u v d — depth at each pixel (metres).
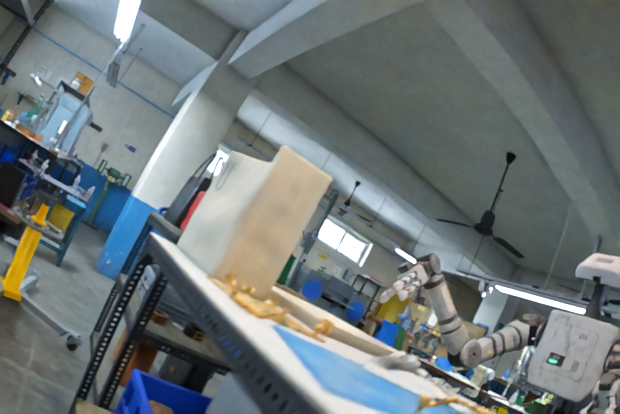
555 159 2.811
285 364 0.423
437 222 6.232
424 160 5.390
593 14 1.835
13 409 1.082
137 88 7.102
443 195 6.208
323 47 4.006
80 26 6.383
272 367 0.416
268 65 3.893
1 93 5.823
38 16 1.634
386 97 4.356
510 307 7.338
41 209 1.924
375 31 3.333
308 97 5.002
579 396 0.983
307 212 0.990
